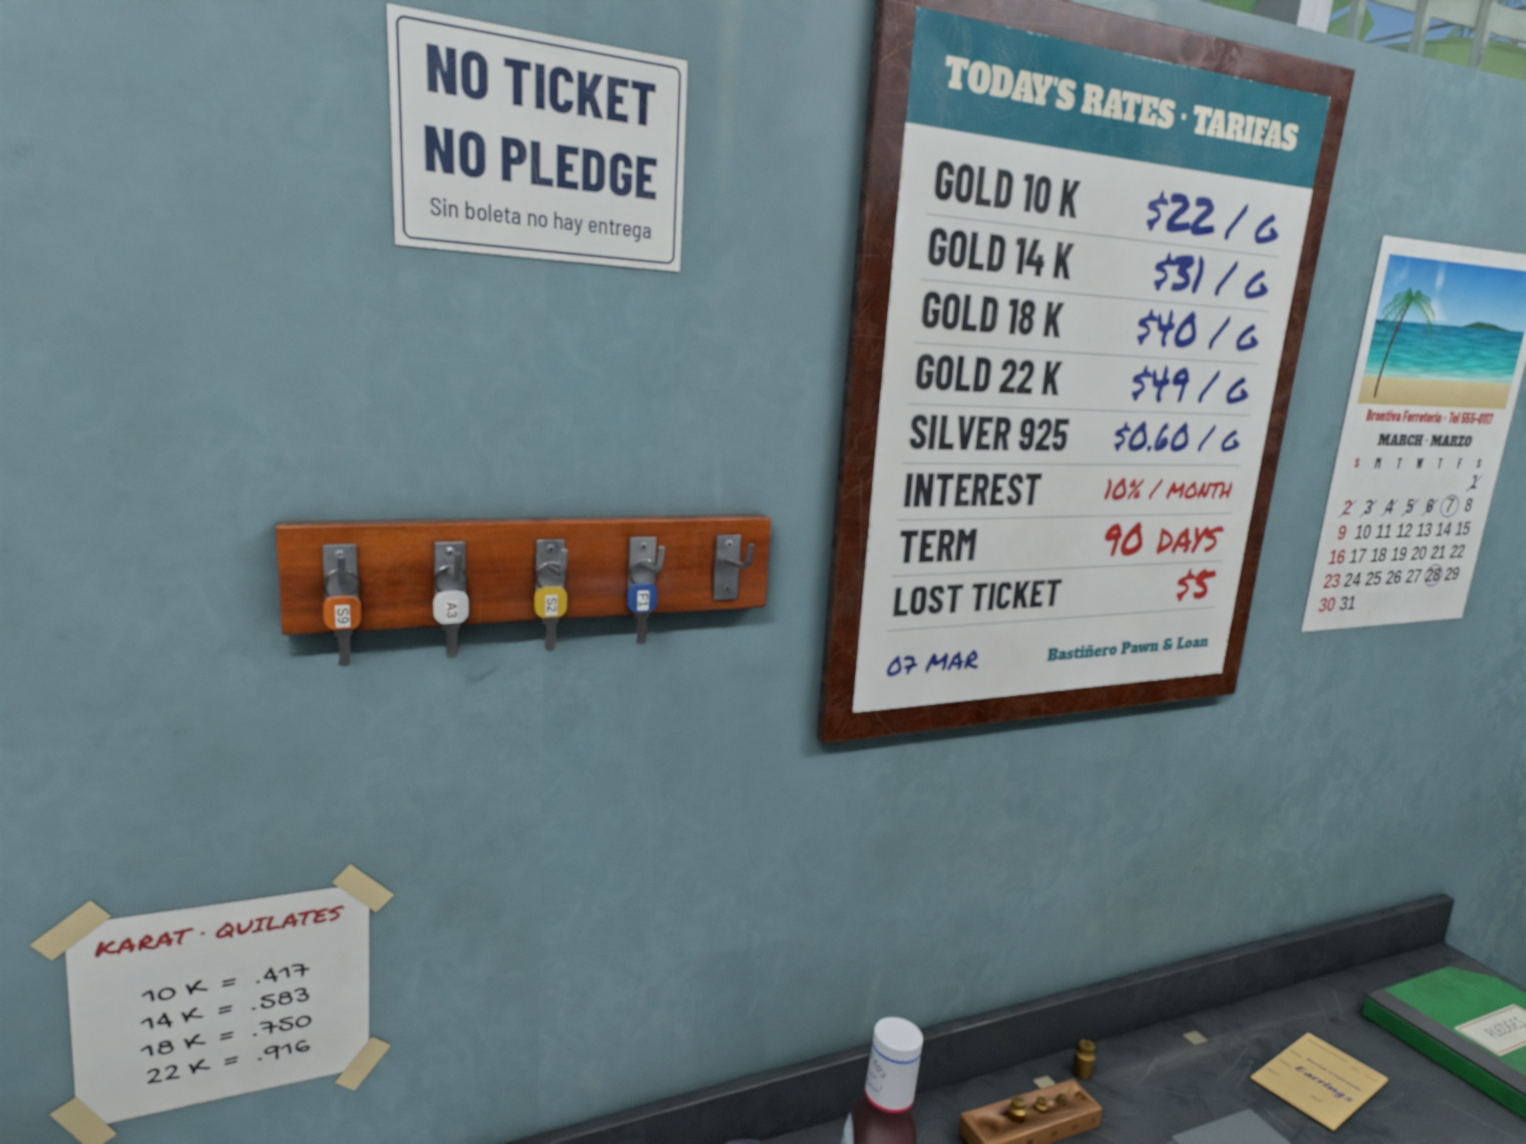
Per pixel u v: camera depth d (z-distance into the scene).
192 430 0.667
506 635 0.789
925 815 1.015
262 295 0.665
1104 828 1.129
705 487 0.828
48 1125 0.740
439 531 0.728
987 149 0.840
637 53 0.722
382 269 0.690
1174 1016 1.236
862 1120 0.831
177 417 0.662
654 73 0.731
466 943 0.841
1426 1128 1.091
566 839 0.855
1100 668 1.043
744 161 0.775
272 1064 0.797
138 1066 0.755
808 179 0.799
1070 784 1.090
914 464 0.887
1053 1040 1.154
